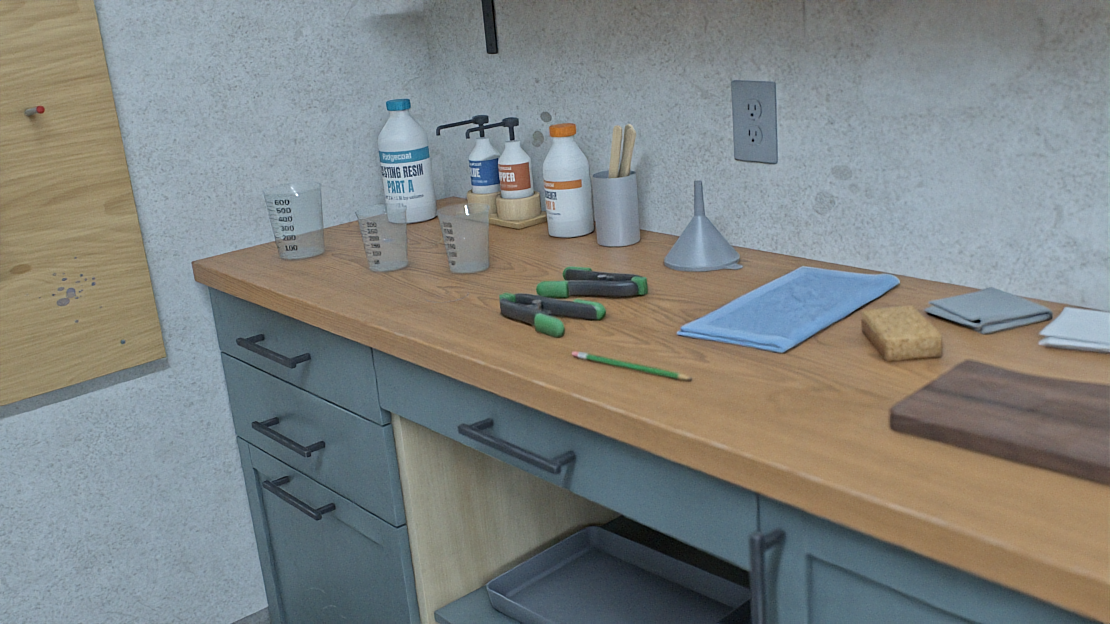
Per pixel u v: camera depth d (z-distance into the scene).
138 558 2.124
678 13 1.798
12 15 1.793
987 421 1.076
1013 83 1.413
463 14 2.215
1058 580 0.881
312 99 2.187
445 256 1.928
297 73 2.157
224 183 2.102
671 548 1.935
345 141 2.250
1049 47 1.368
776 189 1.742
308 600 2.138
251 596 2.296
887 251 1.619
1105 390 1.120
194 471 2.166
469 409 1.509
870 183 1.611
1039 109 1.397
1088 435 1.030
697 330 1.427
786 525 1.120
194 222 2.078
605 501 1.335
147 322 2.023
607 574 1.866
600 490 1.337
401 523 1.767
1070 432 1.039
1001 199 1.466
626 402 1.254
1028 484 0.999
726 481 1.168
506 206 2.084
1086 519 0.934
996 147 1.453
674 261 1.733
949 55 1.468
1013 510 0.958
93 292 1.952
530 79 2.114
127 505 2.092
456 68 2.279
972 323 1.366
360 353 1.701
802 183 1.702
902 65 1.523
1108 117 1.337
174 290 2.077
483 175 2.140
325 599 2.075
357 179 2.283
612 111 1.971
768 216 1.768
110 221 1.949
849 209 1.650
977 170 1.481
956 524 0.945
